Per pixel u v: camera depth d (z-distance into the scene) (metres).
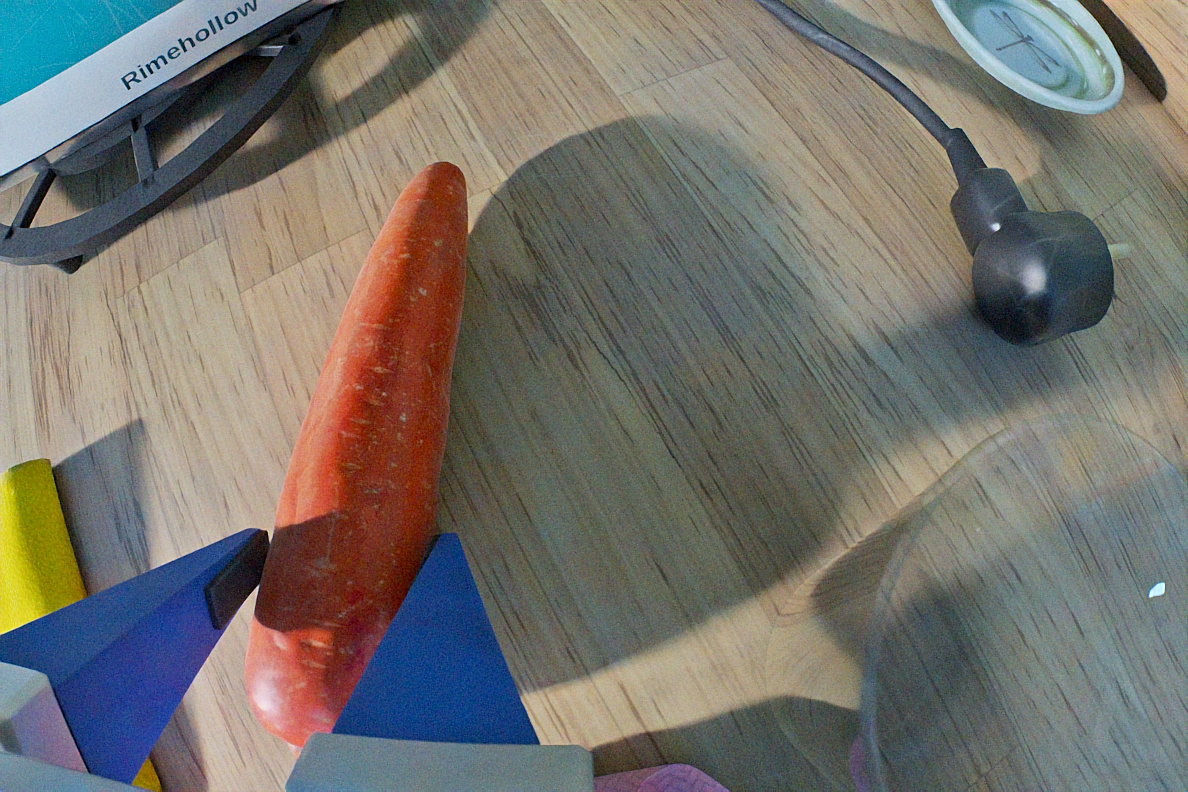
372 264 0.169
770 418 0.186
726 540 0.174
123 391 0.188
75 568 0.162
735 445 0.183
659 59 0.232
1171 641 0.157
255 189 0.213
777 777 0.152
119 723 0.084
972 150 0.191
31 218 0.194
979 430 0.184
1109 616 0.162
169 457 0.181
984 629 0.164
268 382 0.189
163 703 0.100
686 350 0.193
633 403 0.187
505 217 0.208
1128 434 0.183
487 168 0.215
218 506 0.176
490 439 0.184
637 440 0.184
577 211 0.209
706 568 0.172
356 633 0.131
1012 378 0.190
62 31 0.162
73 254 0.189
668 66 0.231
